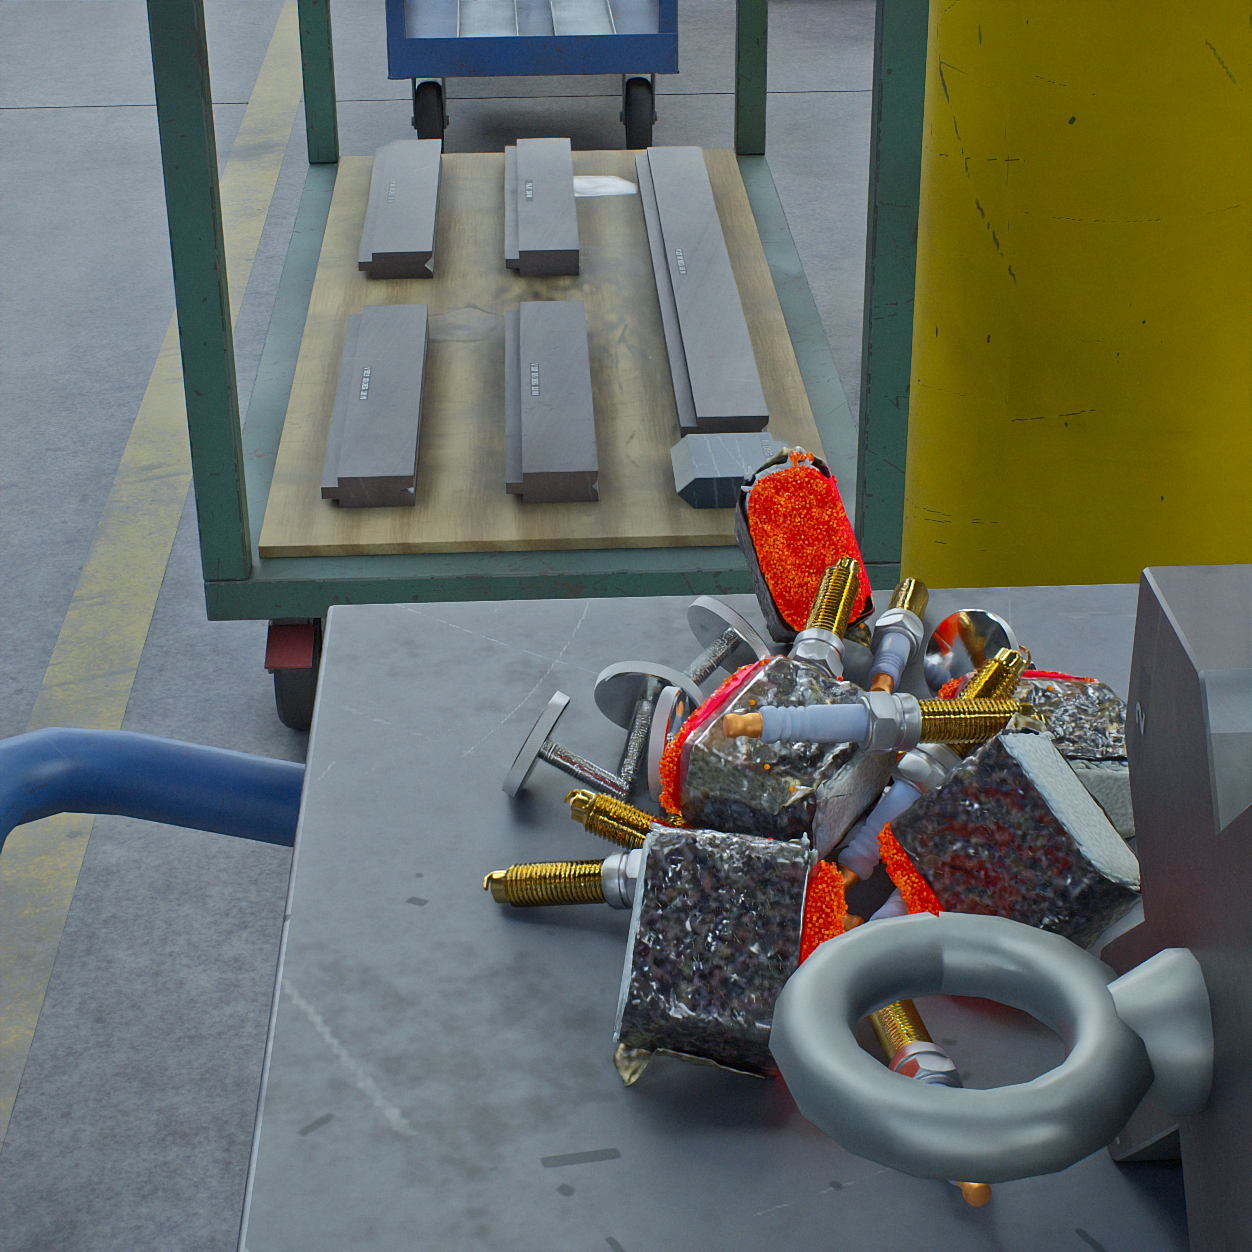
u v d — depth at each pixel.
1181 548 1.150
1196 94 1.046
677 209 2.873
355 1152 0.497
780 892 0.509
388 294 2.706
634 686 0.631
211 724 2.255
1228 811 0.410
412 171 3.013
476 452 2.305
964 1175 0.400
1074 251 1.093
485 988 0.548
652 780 0.603
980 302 1.137
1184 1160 0.435
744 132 3.209
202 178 1.919
